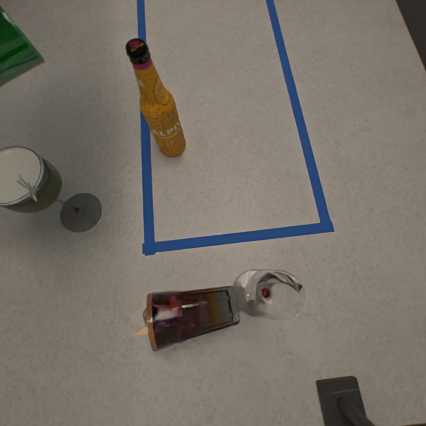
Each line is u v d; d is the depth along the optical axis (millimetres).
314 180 498
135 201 490
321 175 501
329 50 592
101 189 499
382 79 566
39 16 636
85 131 538
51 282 449
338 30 609
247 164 510
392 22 614
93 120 545
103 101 559
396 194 487
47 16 635
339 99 552
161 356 412
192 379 402
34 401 397
